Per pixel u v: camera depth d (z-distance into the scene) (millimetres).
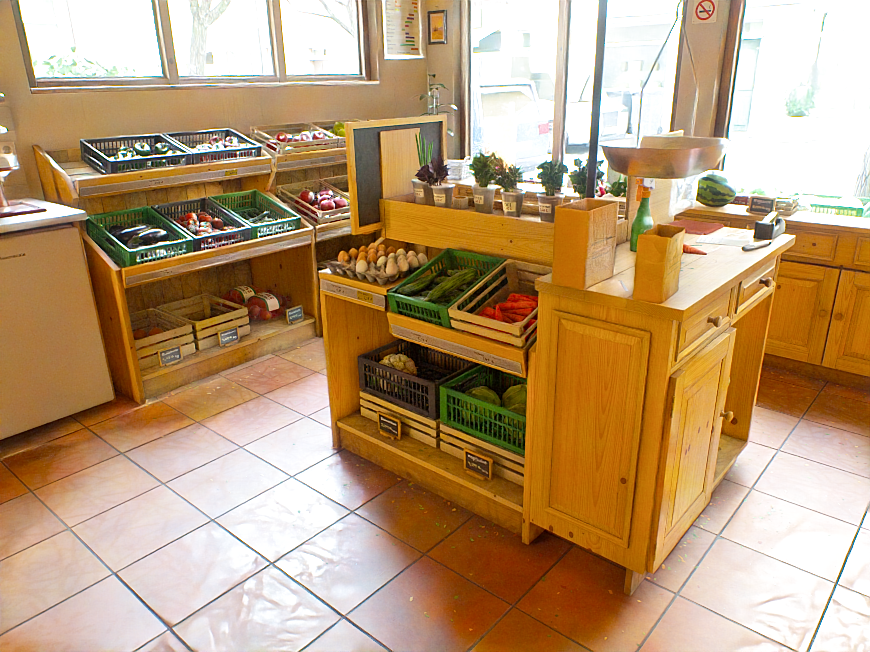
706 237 2152
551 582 1924
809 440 2637
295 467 2520
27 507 2311
